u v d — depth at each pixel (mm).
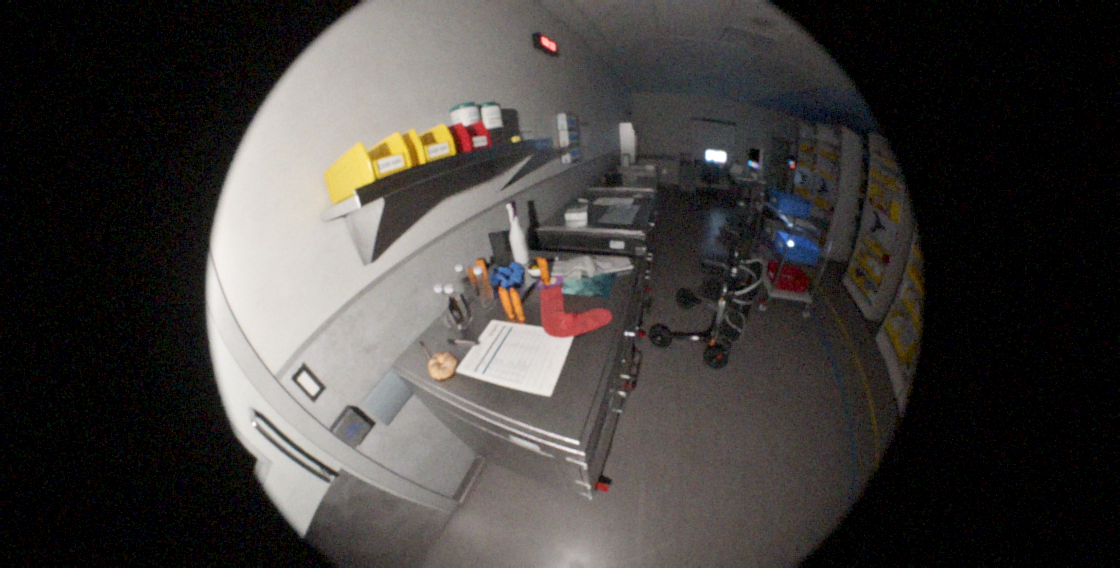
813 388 1190
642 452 1210
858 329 1406
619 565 684
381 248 635
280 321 332
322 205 416
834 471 601
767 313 1939
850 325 1494
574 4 967
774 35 615
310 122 280
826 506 430
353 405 548
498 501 1033
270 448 202
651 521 866
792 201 1615
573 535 861
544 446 485
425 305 840
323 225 434
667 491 989
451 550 744
